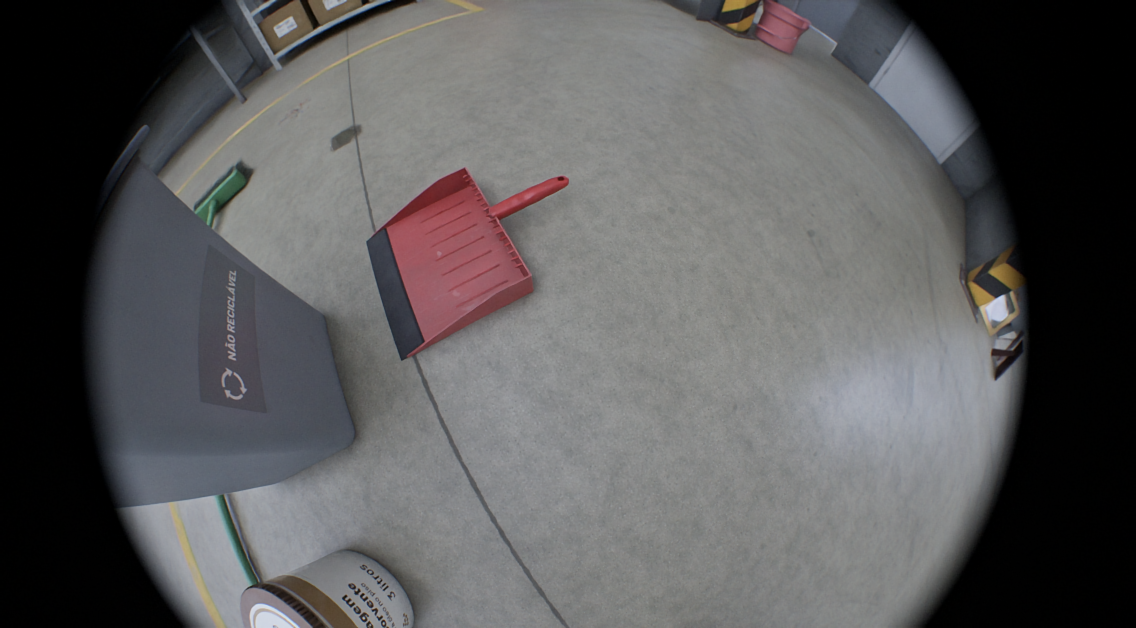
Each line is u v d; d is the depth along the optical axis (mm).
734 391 376
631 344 397
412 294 414
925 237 515
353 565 261
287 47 848
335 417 320
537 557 312
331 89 679
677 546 313
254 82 969
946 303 435
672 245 445
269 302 265
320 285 426
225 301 185
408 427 361
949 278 469
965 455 282
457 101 578
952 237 551
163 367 93
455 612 281
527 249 440
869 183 558
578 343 397
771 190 499
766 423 360
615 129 535
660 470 346
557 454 354
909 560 231
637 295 418
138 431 57
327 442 287
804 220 478
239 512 292
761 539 307
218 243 185
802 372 382
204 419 121
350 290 422
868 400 362
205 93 762
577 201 469
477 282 420
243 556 251
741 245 450
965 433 303
